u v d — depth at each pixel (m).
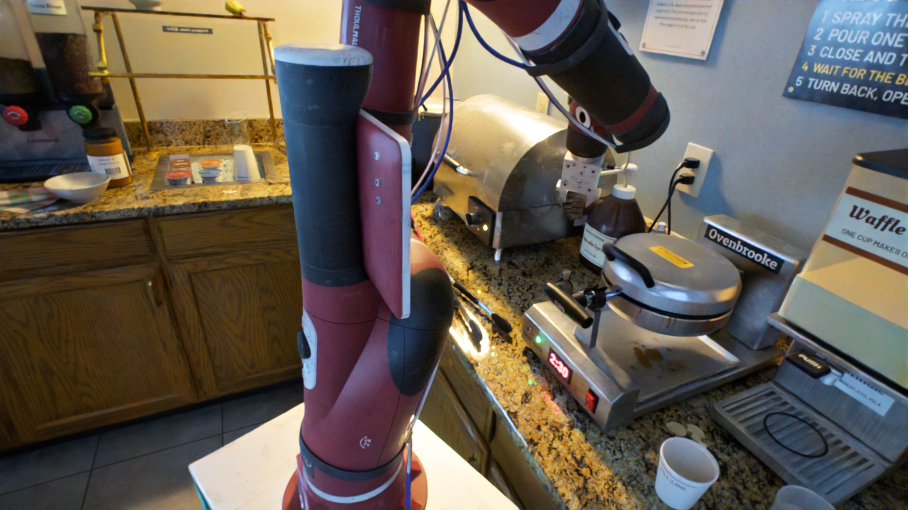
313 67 0.365
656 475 0.670
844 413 0.722
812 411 0.760
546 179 1.118
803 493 0.626
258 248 1.575
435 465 0.743
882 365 0.576
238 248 1.546
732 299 0.726
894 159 0.559
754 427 0.744
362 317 0.495
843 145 0.826
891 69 0.748
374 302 0.505
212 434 1.751
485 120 1.244
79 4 1.546
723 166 1.038
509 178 1.069
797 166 0.900
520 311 1.008
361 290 0.480
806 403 0.775
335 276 0.460
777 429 0.720
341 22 0.564
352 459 0.551
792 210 0.921
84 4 1.551
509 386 0.805
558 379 0.806
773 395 0.786
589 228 1.160
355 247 0.454
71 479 1.557
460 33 0.621
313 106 0.380
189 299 1.534
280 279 1.643
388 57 0.570
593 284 1.133
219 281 1.551
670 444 0.643
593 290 0.746
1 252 1.255
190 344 1.617
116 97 1.701
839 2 0.796
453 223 1.388
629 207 1.104
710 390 0.834
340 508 0.597
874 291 0.626
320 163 0.404
